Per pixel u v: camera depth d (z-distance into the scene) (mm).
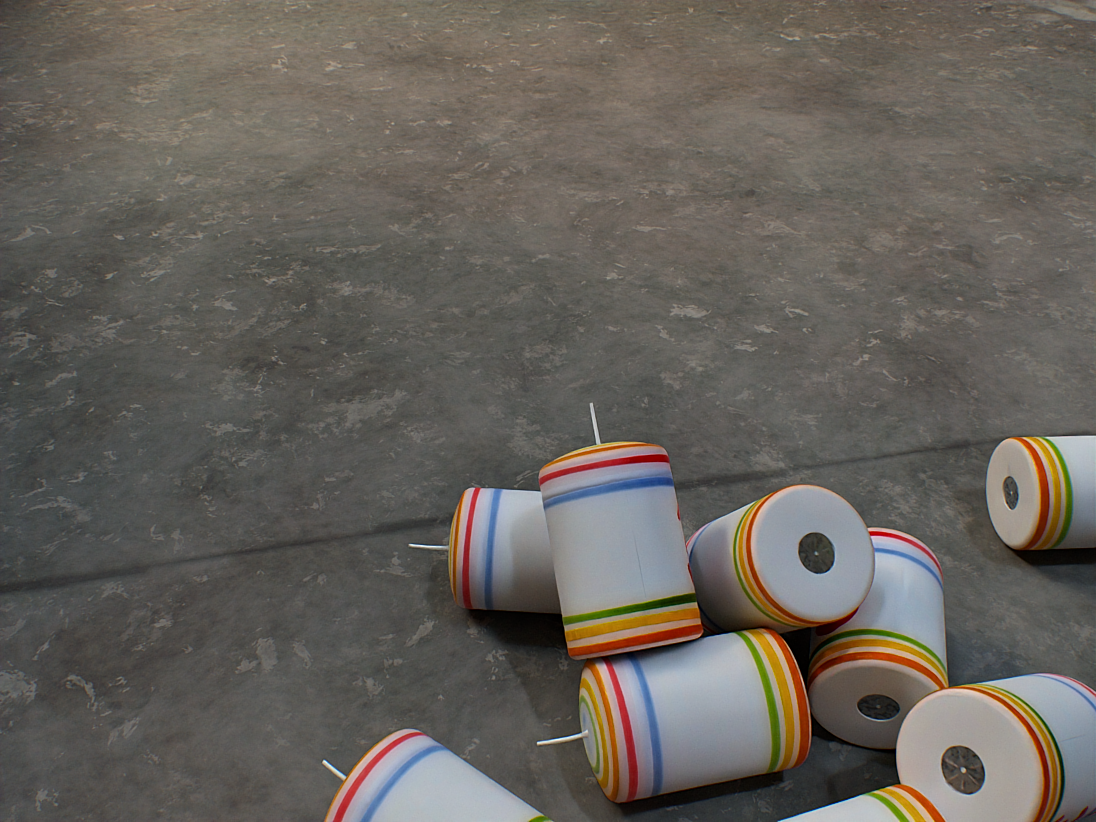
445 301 656
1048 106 903
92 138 812
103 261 680
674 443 559
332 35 985
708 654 392
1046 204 770
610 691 378
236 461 540
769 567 389
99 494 519
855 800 358
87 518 507
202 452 544
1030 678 386
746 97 903
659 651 395
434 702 433
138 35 973
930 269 698
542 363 609
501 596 444
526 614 468
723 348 625
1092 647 463
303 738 419
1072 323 654
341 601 471
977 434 571
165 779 404
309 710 428
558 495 400
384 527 507
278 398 579
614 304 658
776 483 537
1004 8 1089
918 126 866
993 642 464
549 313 649
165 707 428
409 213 738
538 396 586
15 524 503
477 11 1044
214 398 578
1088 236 736
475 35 995
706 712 378
